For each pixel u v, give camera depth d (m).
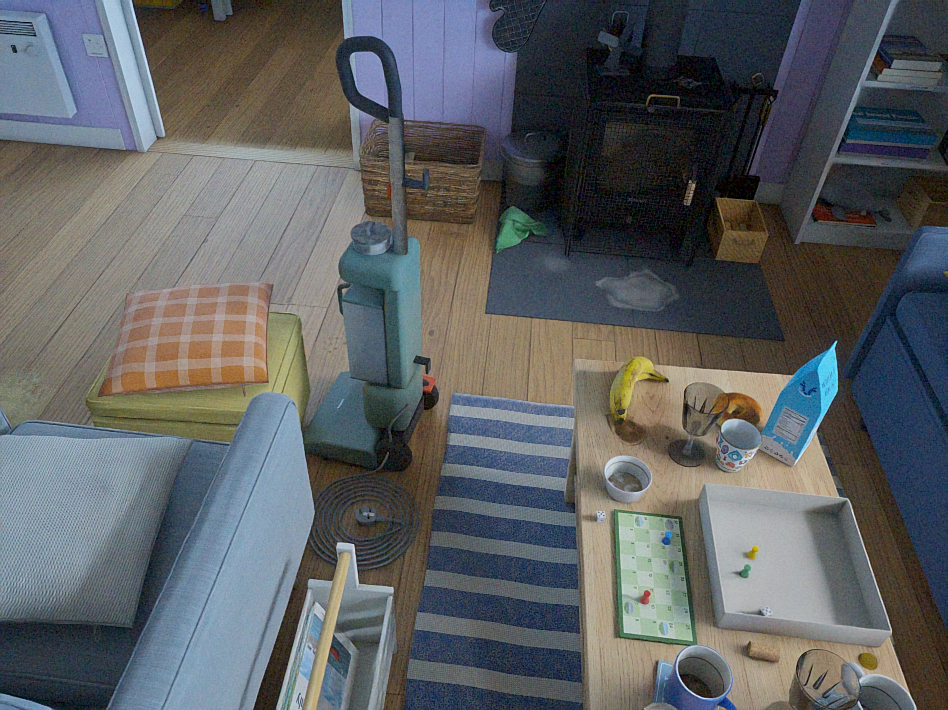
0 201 2.918
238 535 1.171
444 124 2.985
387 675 1.500
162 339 1.677
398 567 1.793
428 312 2.509
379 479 1.986
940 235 1.880
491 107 2.962
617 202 2.677
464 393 2.233
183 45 4.157
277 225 2.862
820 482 1.453
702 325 2.501
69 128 3.209
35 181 3.036
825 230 2.843
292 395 1.911
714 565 1.266
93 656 1.171
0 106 3.081
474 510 1.917
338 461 2.026
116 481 1.294
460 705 1.555
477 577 1.776
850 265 2.802
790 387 1.389
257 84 3.809
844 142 2.634
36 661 1.166
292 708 1.313
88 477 1.303
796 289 2.679
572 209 2.635
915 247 1.910
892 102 2.763
